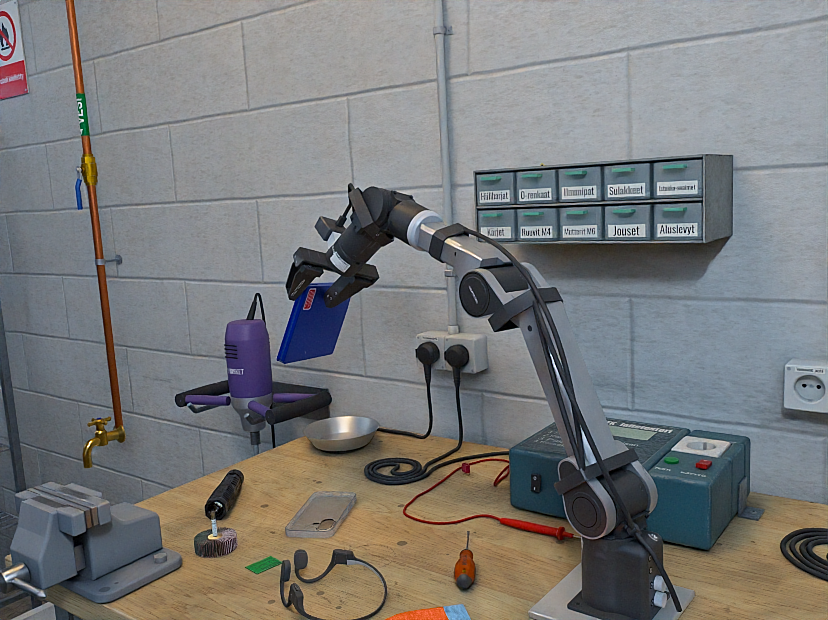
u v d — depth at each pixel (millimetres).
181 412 2107
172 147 1953
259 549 1098
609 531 839
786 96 1111
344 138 1613
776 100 1119
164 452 2185
